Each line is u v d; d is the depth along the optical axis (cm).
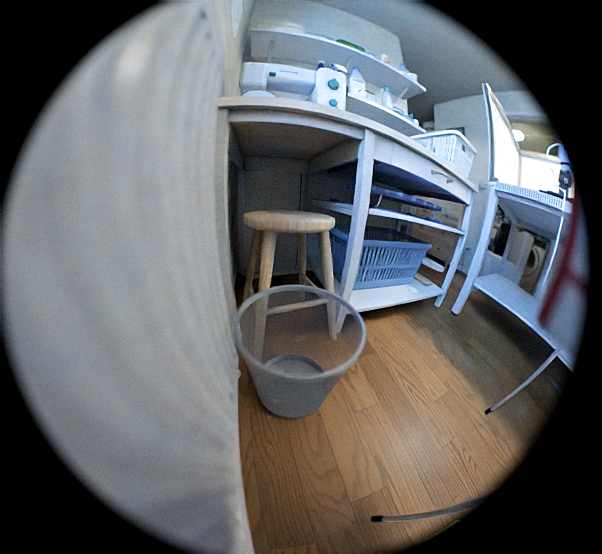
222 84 35.0
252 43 36.6
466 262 137.8
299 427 32.3
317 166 73.6
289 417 33.6
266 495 15.3
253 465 22.0
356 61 46.9
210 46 6.1
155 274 8.0
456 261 66.7
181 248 12.4
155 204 7.9
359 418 33.6
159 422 5.1
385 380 44.1
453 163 44.5
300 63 55.5
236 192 89.7
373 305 63.4
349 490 15.7
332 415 35.3
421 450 20.1
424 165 41.2
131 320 5.5
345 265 54.0
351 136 35.3
